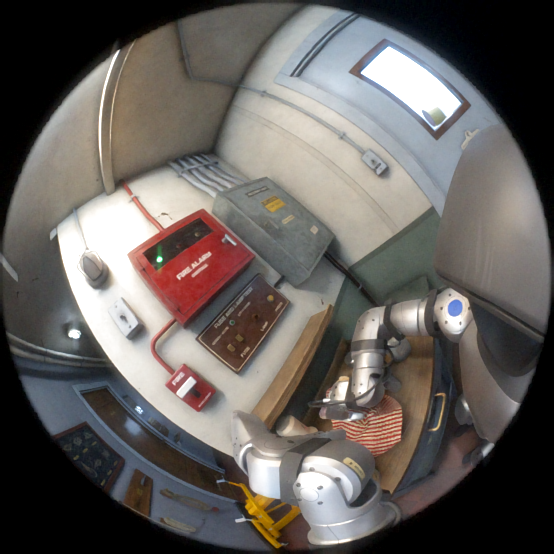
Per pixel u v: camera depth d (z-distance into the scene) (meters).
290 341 0.610
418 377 0.300
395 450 0.175
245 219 0.636
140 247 0.418
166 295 0.407
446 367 0.402
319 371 0.601
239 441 0.124
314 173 0.759
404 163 0.484
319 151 0.668
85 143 0.190
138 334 0.383
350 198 0.746
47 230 0.217
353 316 0.830
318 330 0.523
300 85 0.444
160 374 0.365
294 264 0.649
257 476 0.063
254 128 0.720
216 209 0.683
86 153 0.232
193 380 0.354
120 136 0.333
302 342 0.575
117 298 0.387
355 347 0.281
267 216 0.691
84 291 0.319
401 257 0.764
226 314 0.529
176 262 0.461
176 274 0.446
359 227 0.814
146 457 0.576
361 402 0.201
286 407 0.476
